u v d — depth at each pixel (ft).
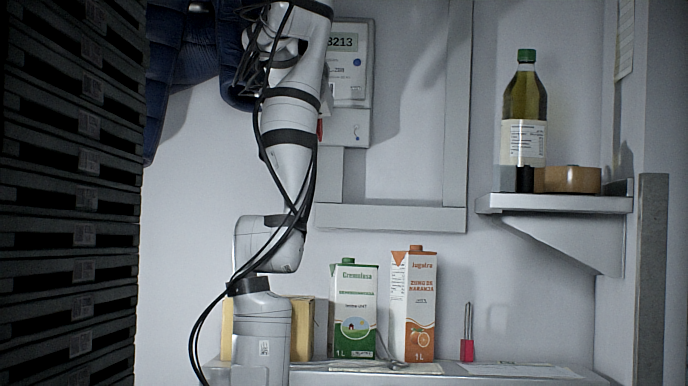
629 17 10.646
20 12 3.429
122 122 4.828
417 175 11.961
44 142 3.704
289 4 9.254
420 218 11.760
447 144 11.828
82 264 4.236
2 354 3.373
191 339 8.587
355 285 11.406
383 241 11.955
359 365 10.817
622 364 10.466
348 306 11.384
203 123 12.007
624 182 10.349
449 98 11.836
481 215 11.943
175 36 11.597
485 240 11.938
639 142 10.085
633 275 10.141
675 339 9.867
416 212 11.761
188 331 11.971
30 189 3.601
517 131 10.778
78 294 4.202
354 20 11.757
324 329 11.948
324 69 10.828
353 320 11.385
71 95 4.027
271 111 9.057
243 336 8.772
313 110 9.107
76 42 4.079
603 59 11.884
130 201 5.019
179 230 11.991
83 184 4.217
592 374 10.917
